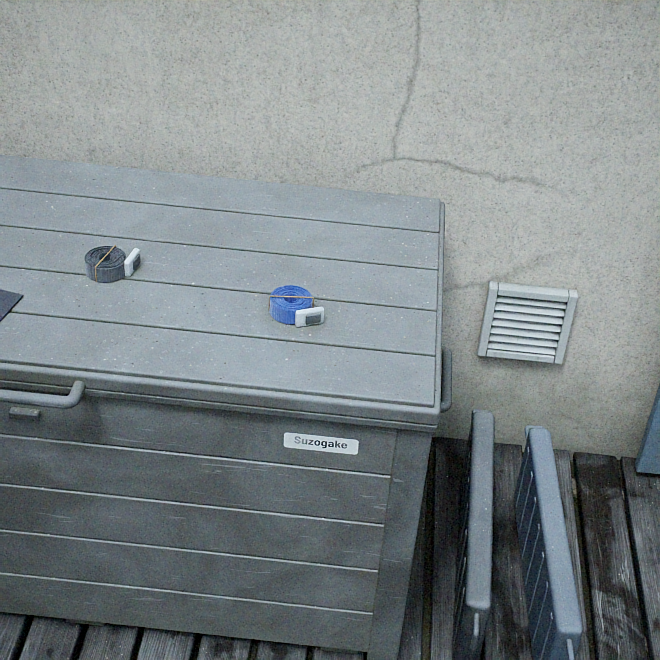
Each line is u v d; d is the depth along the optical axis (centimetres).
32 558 194.2
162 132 213.2
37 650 201.9
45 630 205.2
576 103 202.5
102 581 196.2
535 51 197.4
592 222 216.8
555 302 226.6
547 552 200.5
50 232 192.3
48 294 179.1
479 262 224.4
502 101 203.5
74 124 213.8
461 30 196.3
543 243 220.5
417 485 175.4
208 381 165.9
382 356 172.3
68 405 163.7
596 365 237.2
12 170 206.6
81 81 208.4
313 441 172.3
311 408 166.2
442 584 218.7
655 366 236.0
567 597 192.5
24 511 187.3
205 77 205.7
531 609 209.6
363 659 204.7
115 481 181.2
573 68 198.7
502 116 205.2
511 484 240.3
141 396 167.8
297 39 199.8
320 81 204.2
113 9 199.5
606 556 226.7
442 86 202.8
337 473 175.9
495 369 240.2
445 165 212.2
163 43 202.5
